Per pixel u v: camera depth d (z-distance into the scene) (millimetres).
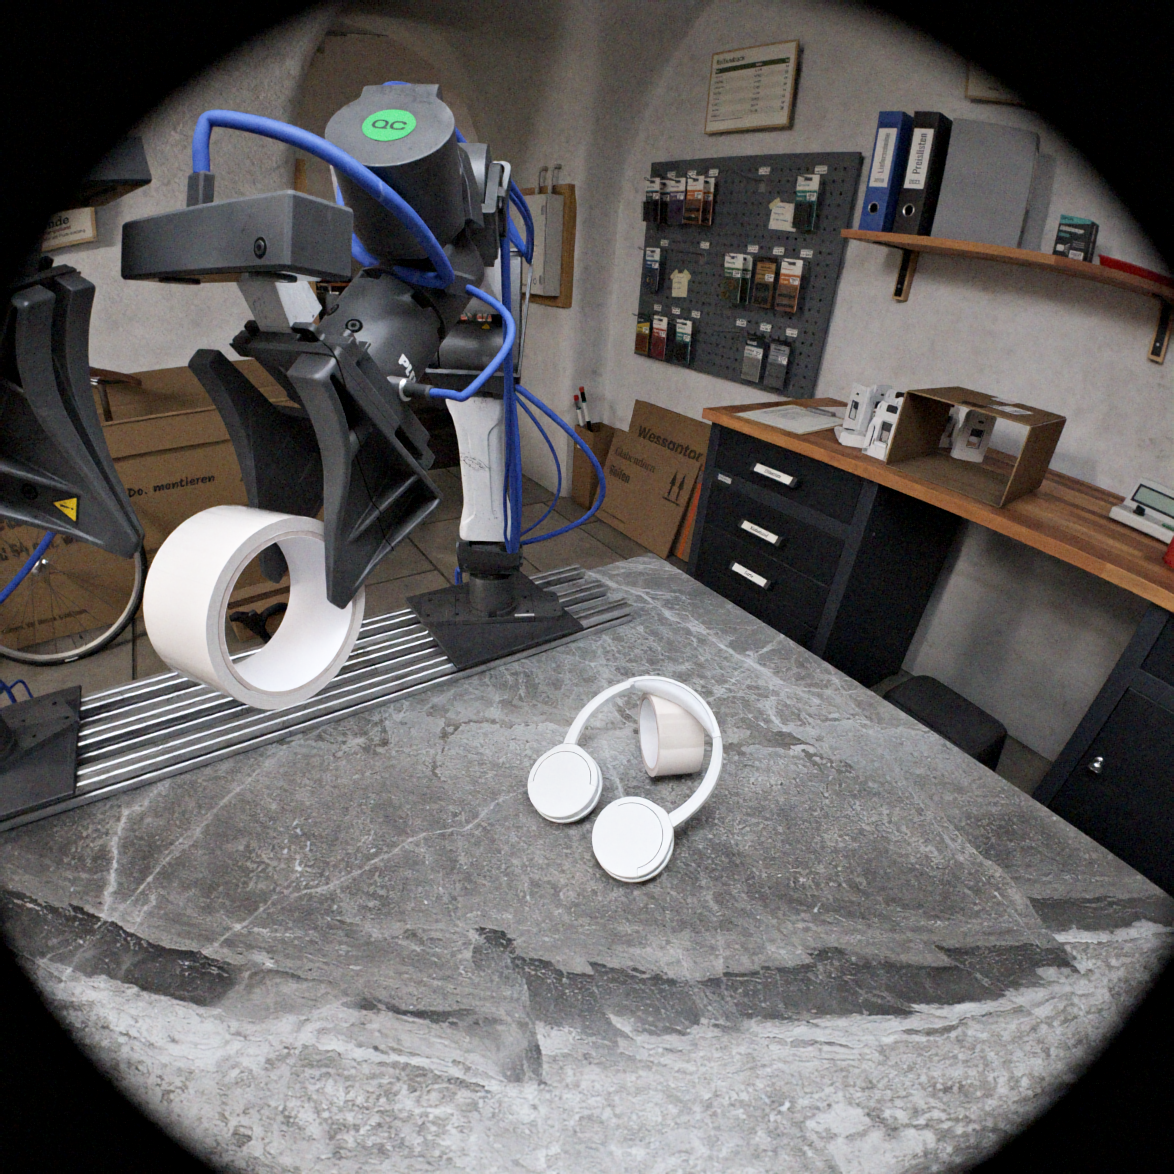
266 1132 341
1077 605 1553
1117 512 1158
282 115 1700
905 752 711
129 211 1637
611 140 2374
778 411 1707
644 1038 425
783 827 606
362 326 272
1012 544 1669
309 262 190
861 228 1518
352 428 255
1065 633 1597
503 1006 439
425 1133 358
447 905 509
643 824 538
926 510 1561
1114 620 1476
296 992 430
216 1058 377
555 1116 375
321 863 532
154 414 1938
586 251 2651
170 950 442
